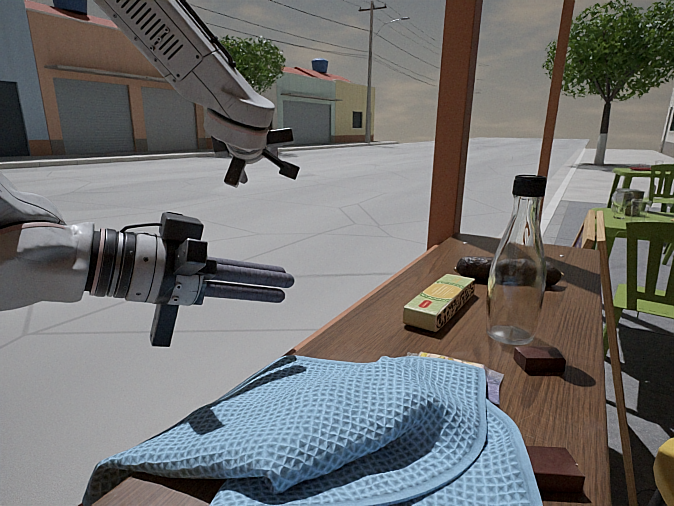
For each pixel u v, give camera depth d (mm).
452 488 326
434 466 343
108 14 533
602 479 342
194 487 327
